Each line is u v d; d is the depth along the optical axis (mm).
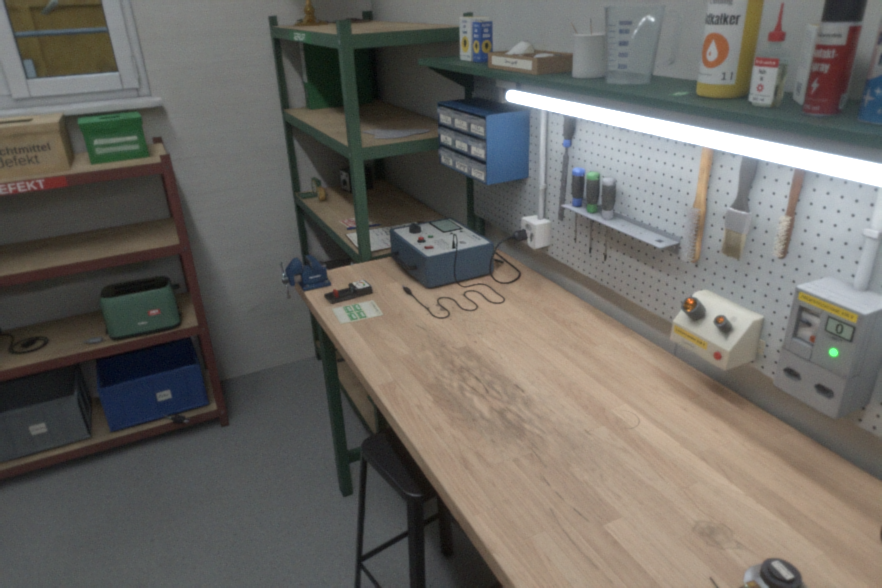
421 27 2072
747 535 1036
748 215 1203
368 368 1544
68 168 2251
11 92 2388
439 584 2038
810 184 1103
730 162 1242
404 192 2900
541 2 1740
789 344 1108
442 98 2402
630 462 1205
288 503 2390
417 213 2614
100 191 2624
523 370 1510
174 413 2750
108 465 2628
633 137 1466
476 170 1880
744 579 955
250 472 2555
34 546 2247
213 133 2733
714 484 1144
